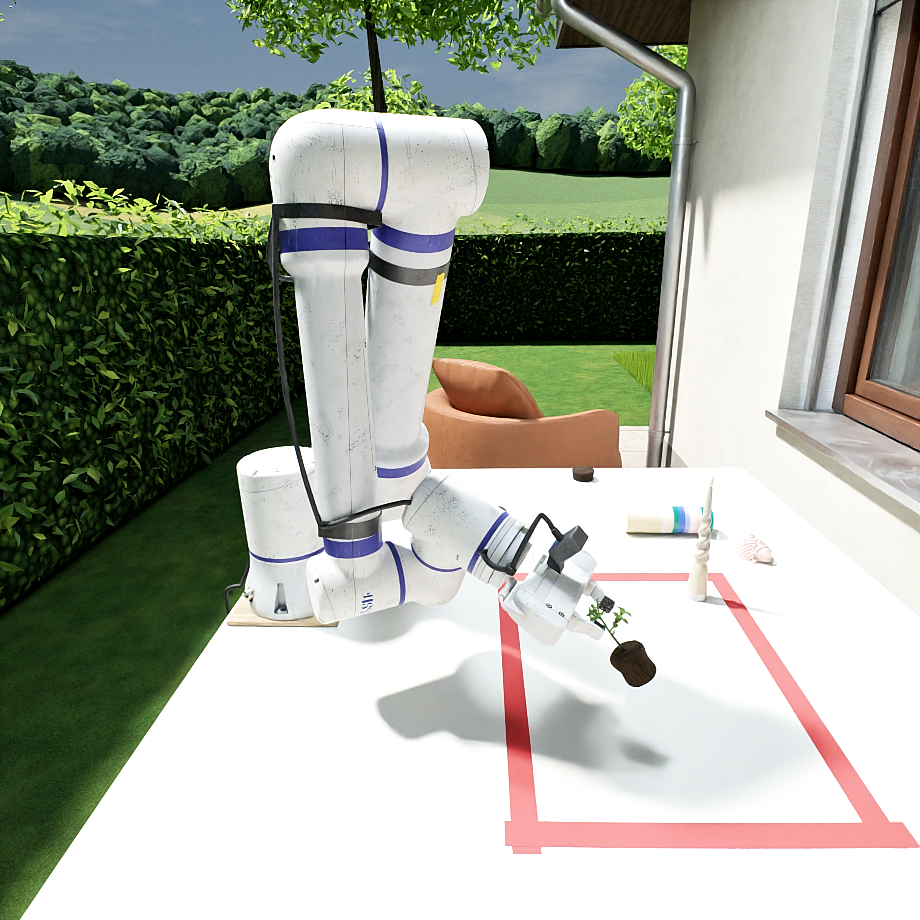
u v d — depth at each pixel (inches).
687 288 112.37
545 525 58.03
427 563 33.81
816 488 66.11
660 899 24.22
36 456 98.06
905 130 61.56
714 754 31.27
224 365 164.34
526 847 26.59
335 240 27.66
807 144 67.66
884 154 63.84
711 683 36.45
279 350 28.83
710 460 99.98
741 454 87.05
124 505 121.89
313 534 42.88
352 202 27.79
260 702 35.72
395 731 33.37
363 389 30.87
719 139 95.32
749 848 26.18
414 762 31.28
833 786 29.10
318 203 26.98
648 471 71.38
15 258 93.14
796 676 36.79
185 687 37.05
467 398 108.66
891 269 64.91
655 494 64.70
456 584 35.99
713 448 98.59
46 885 25.08
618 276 343.87
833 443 62.07
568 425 102.50
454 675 37.74
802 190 68.97
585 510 61.14
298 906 24.27
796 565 49.66
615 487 66.83
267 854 26.47
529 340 361.71
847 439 63.25
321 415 30.51
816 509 66.08
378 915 23.89
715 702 34.90
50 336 100.98
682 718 33.78
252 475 40.55
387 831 27.49
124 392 121.70
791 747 31.53
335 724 33.94
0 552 90.72
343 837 27.23
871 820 27.23
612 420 109.43
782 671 37.26
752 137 82.69
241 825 27.87
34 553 97.64
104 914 23.94
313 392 30.36
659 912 23.73
